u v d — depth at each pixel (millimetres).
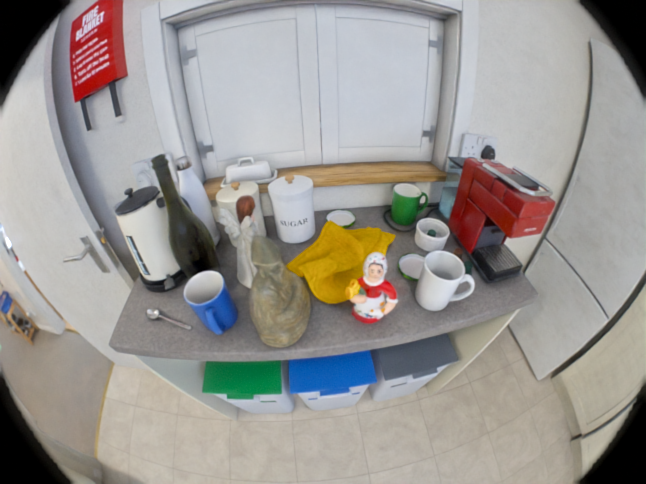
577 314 695
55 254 495
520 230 379
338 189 707
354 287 379
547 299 918
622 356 368
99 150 490
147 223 417
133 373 1074
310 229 620
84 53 258
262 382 718
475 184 482
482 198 465
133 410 882
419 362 750
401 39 492
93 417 741
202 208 544
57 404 658
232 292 499
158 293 491
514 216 371
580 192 667
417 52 517
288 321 379
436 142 694
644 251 301
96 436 643
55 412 591
